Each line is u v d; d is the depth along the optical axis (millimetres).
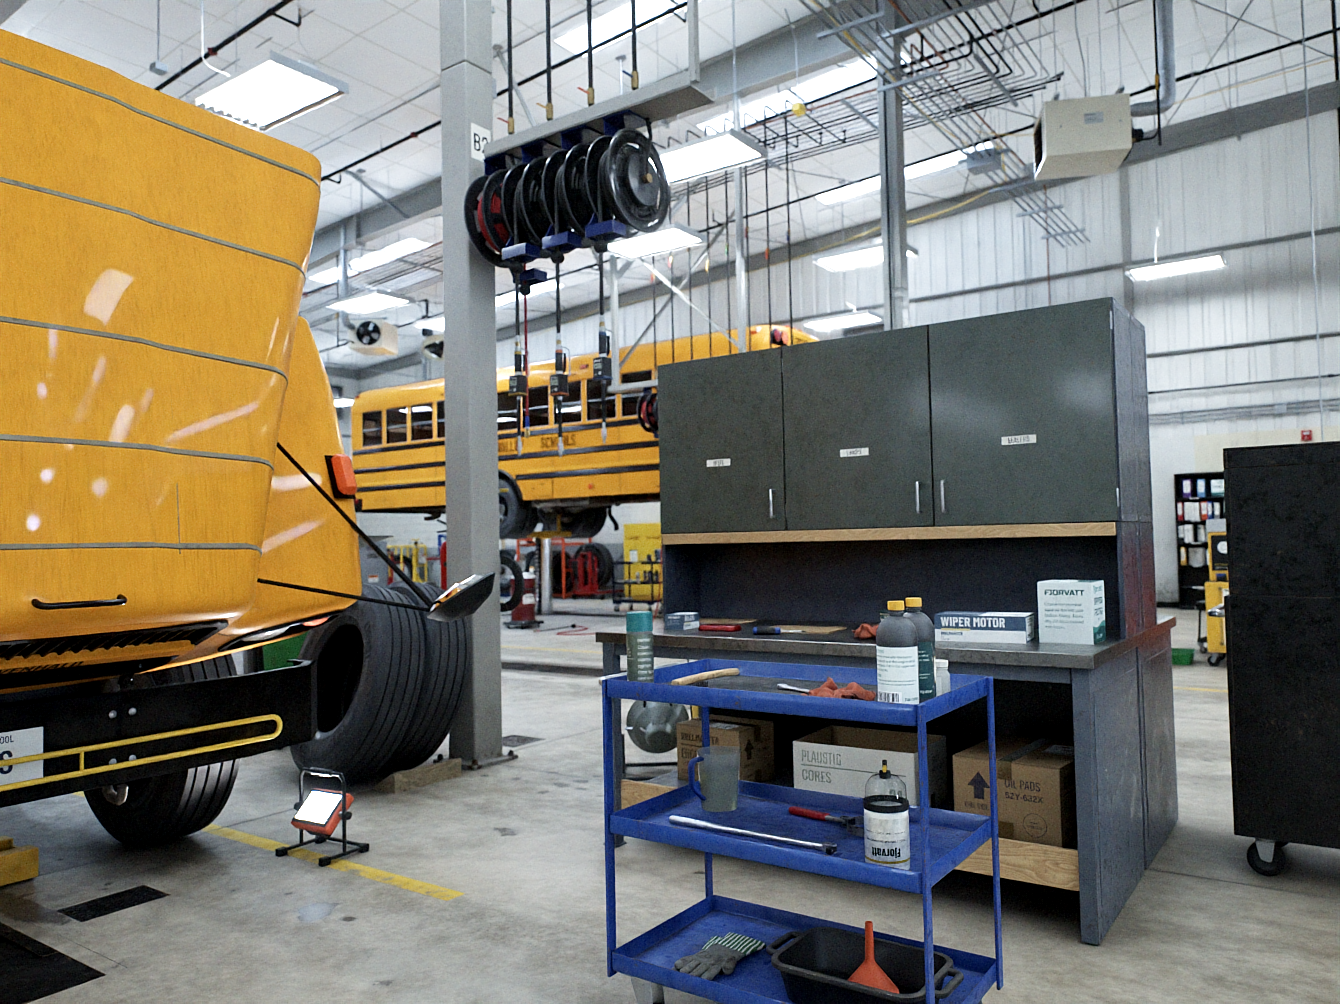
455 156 5598
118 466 2585
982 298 17489
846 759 3599
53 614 2416
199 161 3032
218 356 2915
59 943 3076
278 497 3371
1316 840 3311
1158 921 3063
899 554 4044
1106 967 2746
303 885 3559
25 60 2647
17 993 2730
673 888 3447
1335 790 3282
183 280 2868
